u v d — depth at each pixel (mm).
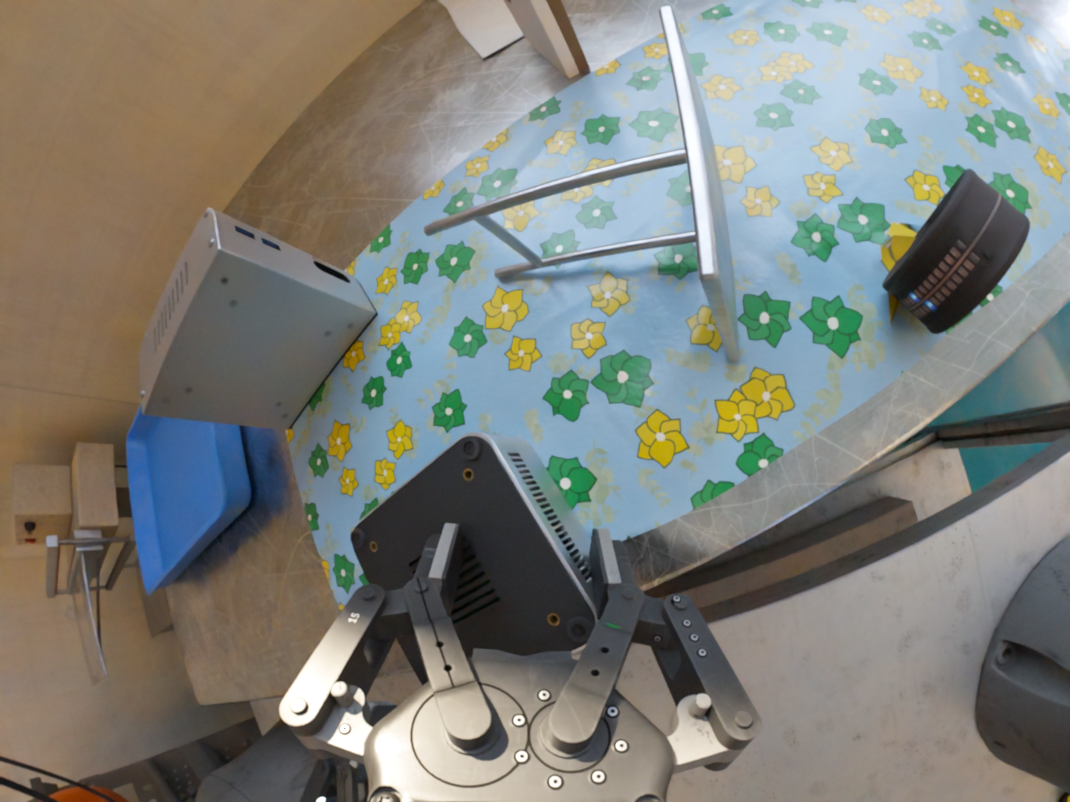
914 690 206
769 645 269
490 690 99
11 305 327
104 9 163
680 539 185
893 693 214
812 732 237
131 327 535
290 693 87
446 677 96
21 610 655
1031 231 112
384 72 345
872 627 235
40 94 178
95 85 221
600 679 97
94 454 561
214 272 172
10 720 433
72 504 540
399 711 90
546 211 234
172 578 398
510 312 236
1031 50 93
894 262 149
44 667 635
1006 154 116
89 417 616
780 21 179
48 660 661
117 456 773
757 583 573
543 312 227
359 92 357
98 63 205
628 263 210
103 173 312
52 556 427
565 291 223
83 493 509
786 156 177
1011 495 194
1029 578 171
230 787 303
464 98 283
